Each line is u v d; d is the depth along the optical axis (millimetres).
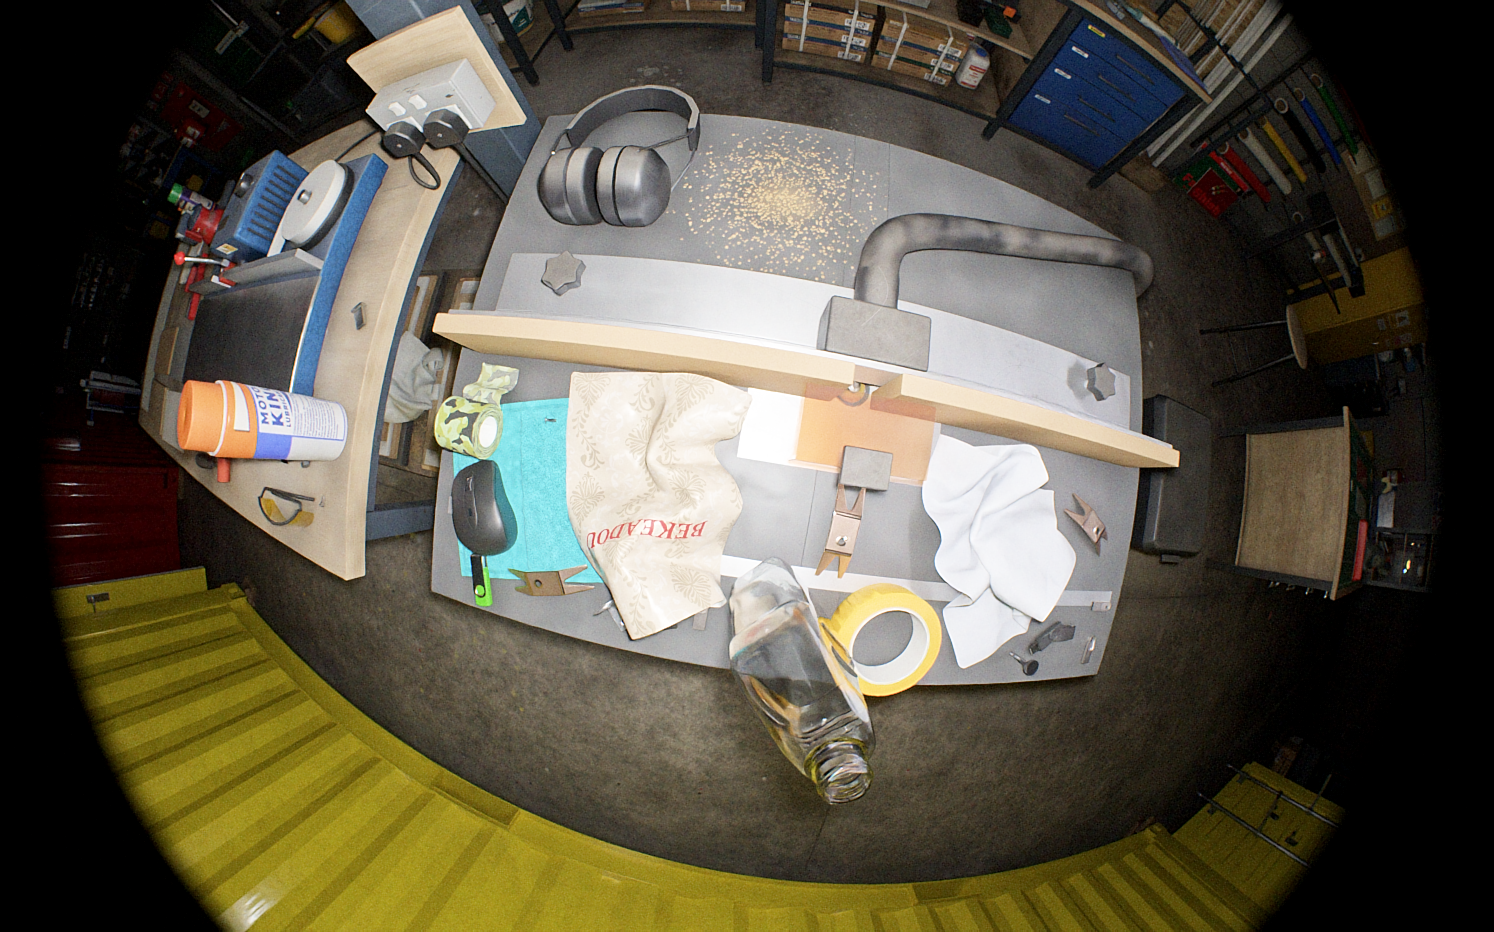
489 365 413
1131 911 546
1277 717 1232
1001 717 1281
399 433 1109
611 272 410
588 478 405
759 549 409
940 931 835
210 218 370
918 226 351
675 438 365
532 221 421
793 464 412
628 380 397
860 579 408
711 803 1270
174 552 1125
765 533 410
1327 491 562
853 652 406
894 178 423
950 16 846
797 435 413
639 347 325
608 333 325
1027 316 418
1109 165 1159
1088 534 396
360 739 1050
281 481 410
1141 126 850
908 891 1118
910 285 419
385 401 494
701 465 393
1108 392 372
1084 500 411
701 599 353
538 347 357
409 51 216
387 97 252
